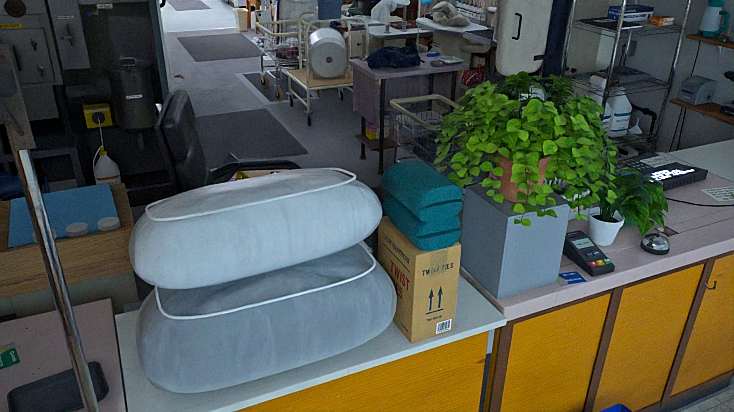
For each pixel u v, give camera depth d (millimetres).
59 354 1428
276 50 5886
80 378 1120
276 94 5933
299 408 1417
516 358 1790
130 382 1350
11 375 1363
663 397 2293
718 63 3445
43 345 1455
